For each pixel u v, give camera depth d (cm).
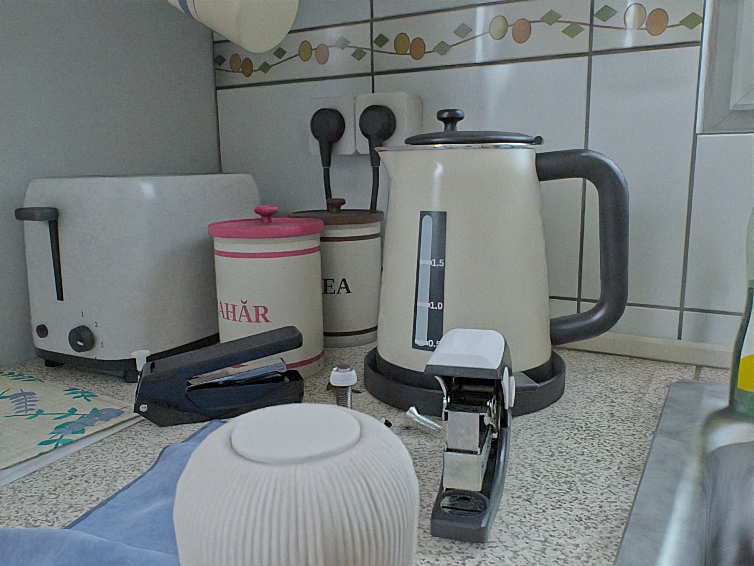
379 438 18.6
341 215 69.0
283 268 56.2
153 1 76.5
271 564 15.7
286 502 16.0
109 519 35.8
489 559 32.0
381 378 52.5
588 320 52.6
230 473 16.8
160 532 33.7
